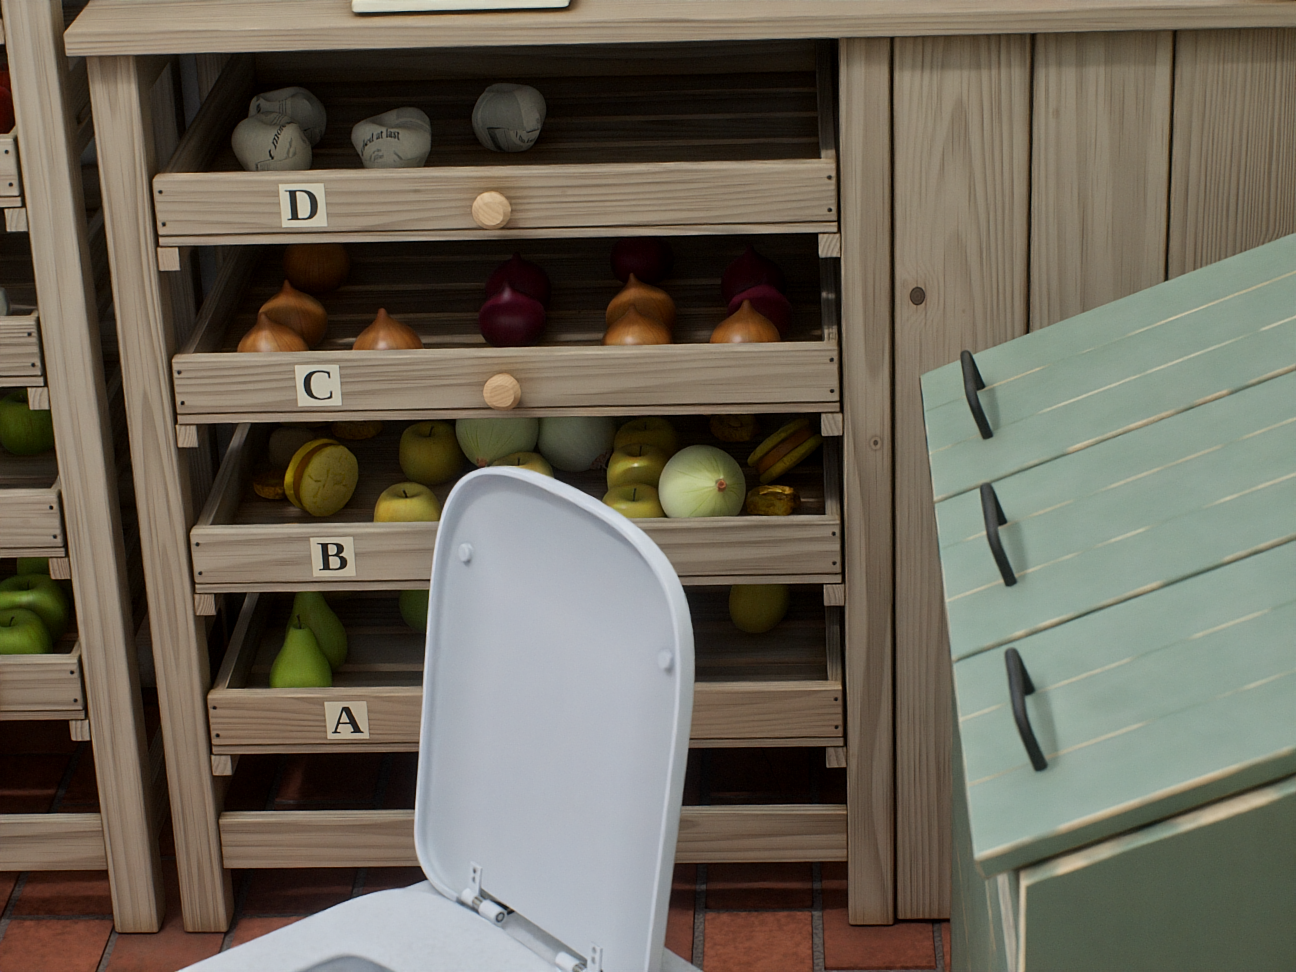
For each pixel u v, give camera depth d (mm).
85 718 2935
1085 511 2157
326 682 2974
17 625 2964
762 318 2821
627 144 2944
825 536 2823
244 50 2636
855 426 2779
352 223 2717
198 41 2634
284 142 2830
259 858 2991
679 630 2142
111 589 2872
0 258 3104
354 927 2368
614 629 2216
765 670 3041
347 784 3291
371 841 2979
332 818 2972
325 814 2978
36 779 3325
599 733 2245
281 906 3066
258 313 2927
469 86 3134
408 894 2408
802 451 2986
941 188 2689
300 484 2964
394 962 2325
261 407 2791
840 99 2658
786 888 3063
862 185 2686
